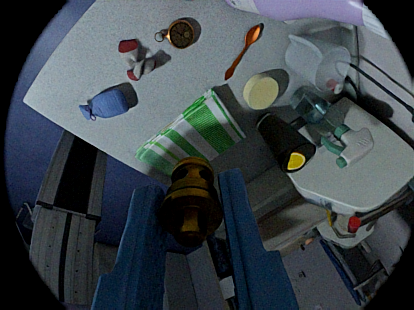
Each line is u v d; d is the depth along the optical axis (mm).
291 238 1047
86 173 703
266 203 607
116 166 1433
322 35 374
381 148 394
